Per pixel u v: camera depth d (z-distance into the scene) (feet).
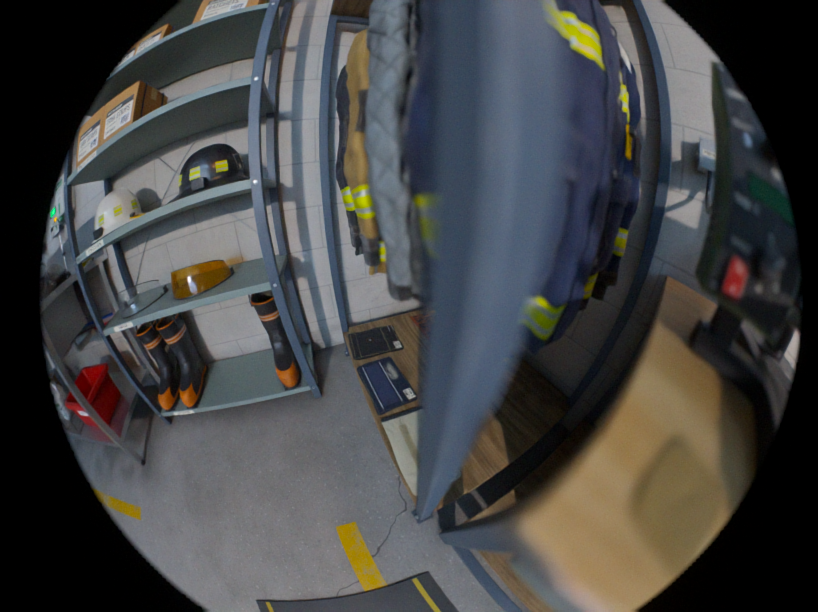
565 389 2.481
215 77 1.081
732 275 0.182
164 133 0.871
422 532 1.442
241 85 0.934
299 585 0.618
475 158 0.173
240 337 3.036
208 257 2.284
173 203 1.089
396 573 0.989
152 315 1.271
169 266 1.920
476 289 0.219
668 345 0.436
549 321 1.062
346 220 3.175
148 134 0.645
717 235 0.224
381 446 2.401
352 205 2.115
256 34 0.794
